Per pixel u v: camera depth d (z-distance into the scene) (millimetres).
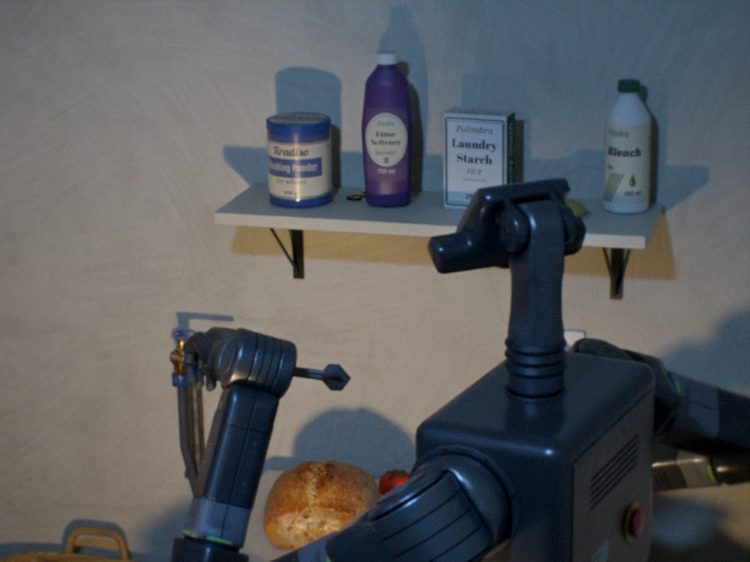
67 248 3254
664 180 2935
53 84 3171
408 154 2922
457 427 1946
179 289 3218
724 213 2925
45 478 3401
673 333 3003
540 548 1927
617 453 2028
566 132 2956
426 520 1839
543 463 1899
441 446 1947
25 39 3161
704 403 2309
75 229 3239
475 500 1898
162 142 3148
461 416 1972
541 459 1899
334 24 3007
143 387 3292
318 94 3049
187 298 3219
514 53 2942
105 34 3119
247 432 2087
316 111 3058
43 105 3188
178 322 3237
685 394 2283
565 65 2925
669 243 2962
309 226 2902
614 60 2902
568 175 2975
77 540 3421
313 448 3237
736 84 2862
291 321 3179
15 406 3374
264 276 3168
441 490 1852
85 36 3130
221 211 2944
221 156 3126
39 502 3419
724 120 2883
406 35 2981
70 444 3366
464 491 1901
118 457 3347
